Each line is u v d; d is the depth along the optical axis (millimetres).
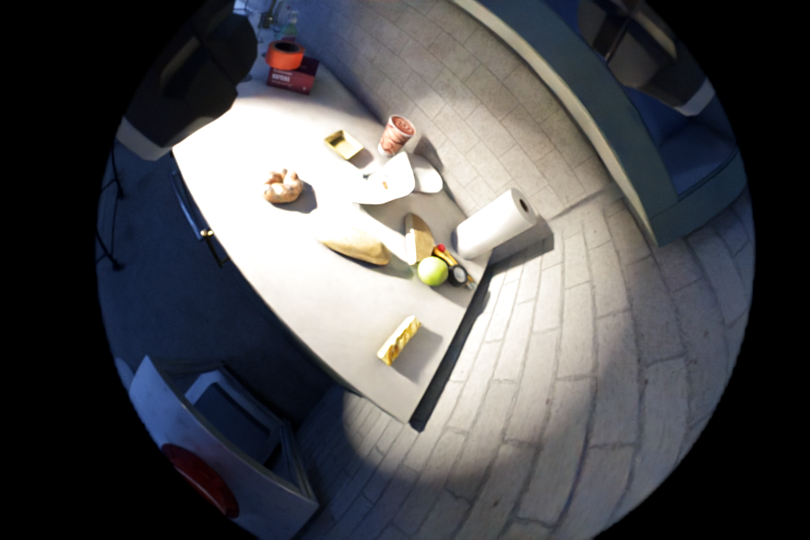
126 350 350
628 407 167
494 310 581
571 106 316
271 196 372
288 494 234
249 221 346
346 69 643
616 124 192
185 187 602
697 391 92
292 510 213
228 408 548
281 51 403
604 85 175
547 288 481
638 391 171
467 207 745
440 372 527
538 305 461
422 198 664
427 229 579
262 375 853
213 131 342
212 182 318
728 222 143
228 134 366
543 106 464
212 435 214
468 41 447
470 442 297
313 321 352
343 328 378
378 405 351
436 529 172
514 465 214
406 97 620
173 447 117
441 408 414
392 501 258
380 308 439
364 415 586
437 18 435
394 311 454
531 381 320
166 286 684
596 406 204
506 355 414
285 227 386
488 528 142
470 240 604
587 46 160
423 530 177
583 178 509
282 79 480
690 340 145
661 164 181
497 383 370
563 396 255
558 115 458
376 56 574
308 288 370
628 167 210
